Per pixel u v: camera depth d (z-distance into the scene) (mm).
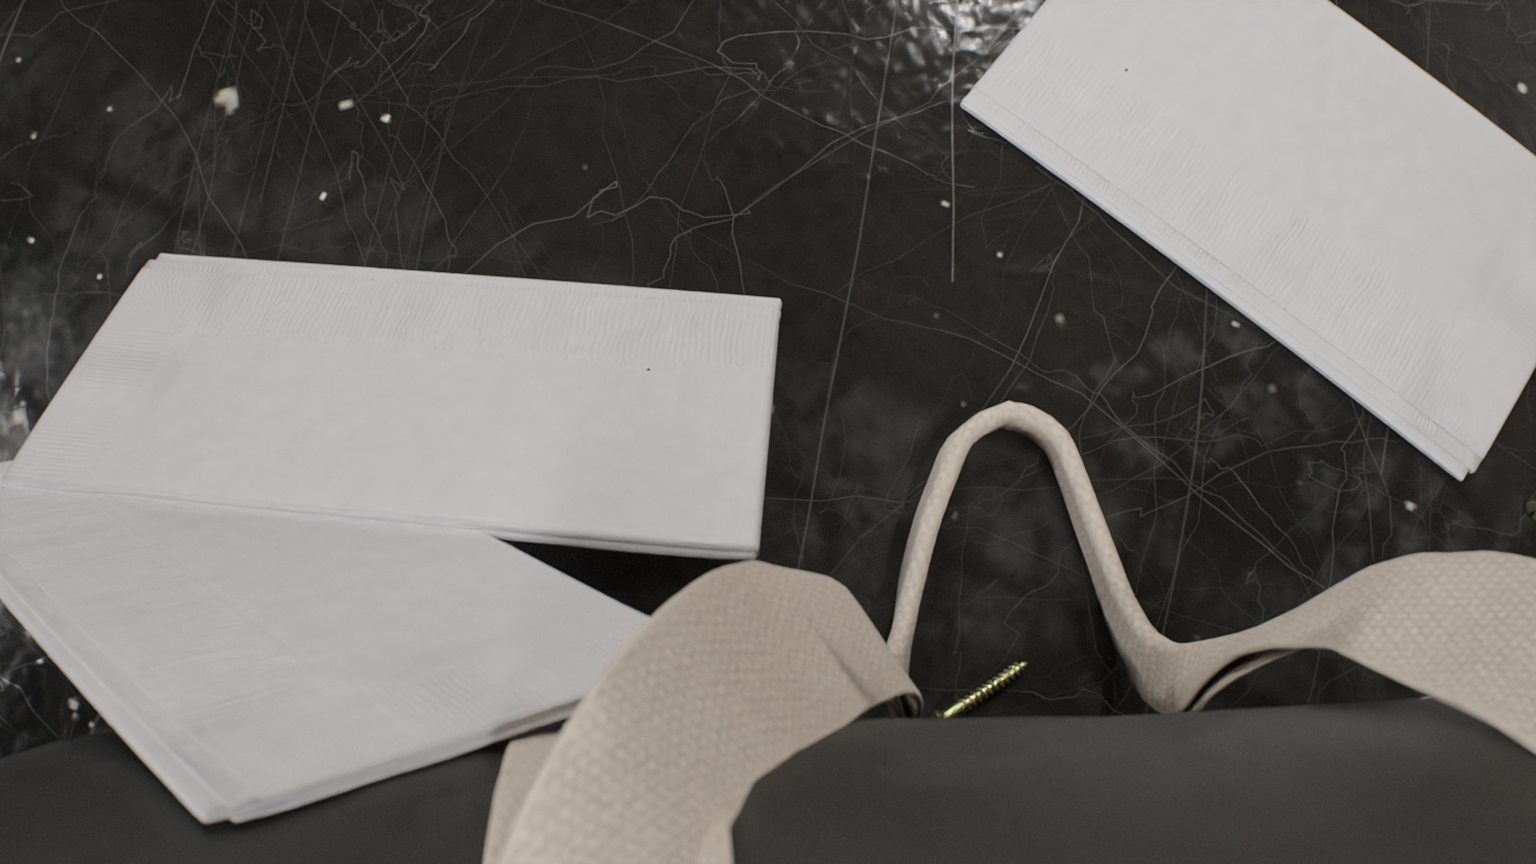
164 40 444
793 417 423
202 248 429
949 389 427
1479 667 258
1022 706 407
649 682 229
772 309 424
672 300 425
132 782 234
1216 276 433
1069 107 443
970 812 227
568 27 449
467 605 304
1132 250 439
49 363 419
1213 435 426
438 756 249
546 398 383
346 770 235
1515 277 437
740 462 368
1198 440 426
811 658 276
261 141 437
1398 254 437
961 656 410
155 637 274
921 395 426
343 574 313
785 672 263
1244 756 245
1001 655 410
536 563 330
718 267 433
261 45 445
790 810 225
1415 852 213
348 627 288
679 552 346
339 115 440
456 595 309
